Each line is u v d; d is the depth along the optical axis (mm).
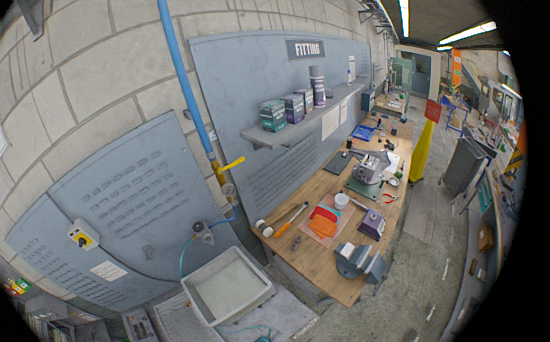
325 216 813
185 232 621
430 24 1014
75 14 135
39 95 155
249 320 506
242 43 492
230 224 814
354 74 1189
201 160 586
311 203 965
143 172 442
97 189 346
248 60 534
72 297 244
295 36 622
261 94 626
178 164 513
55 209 242
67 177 270
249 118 631
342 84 1016
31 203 169
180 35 379
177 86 442
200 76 456
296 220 890
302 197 1026
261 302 539
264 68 589
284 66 647
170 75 415
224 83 514
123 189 407
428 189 1334
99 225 369
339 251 580
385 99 2063
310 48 711
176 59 350
